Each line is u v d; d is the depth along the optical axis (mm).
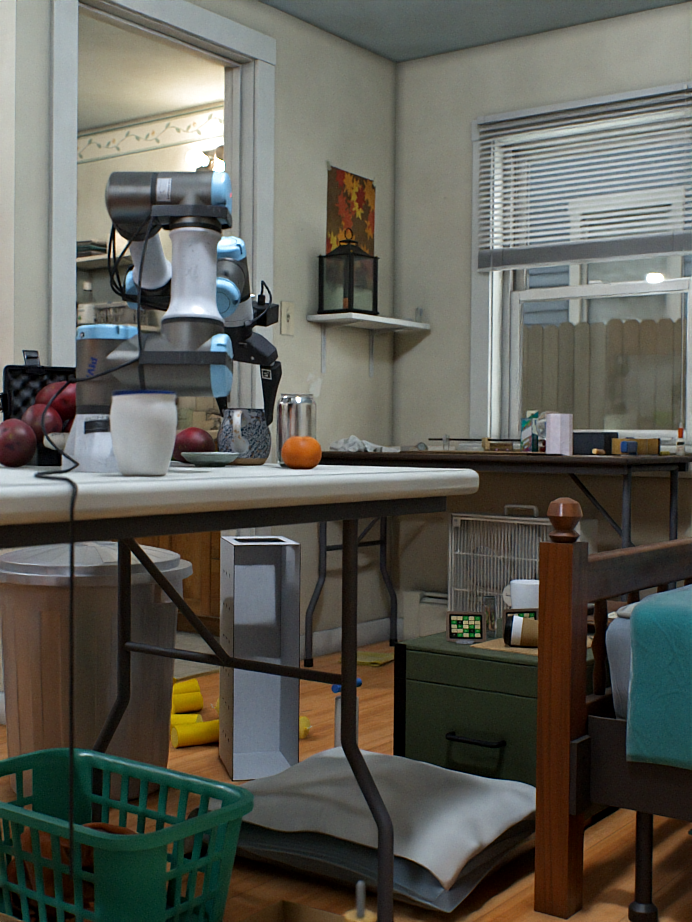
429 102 4571
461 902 2035
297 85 4172
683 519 3996
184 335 1660
